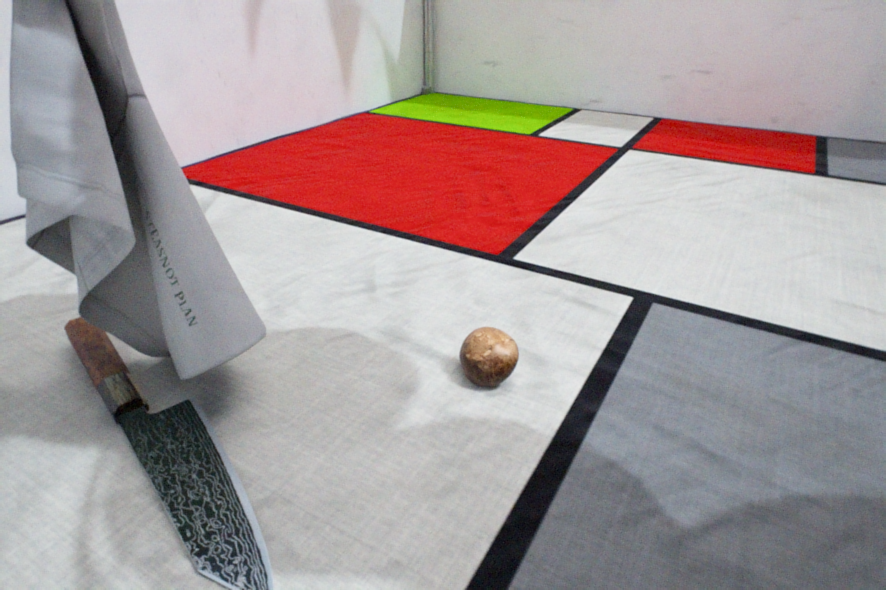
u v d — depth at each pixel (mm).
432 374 451
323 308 539
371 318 524
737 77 1141
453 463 370
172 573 302
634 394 430
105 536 322
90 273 362
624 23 1206
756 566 306
